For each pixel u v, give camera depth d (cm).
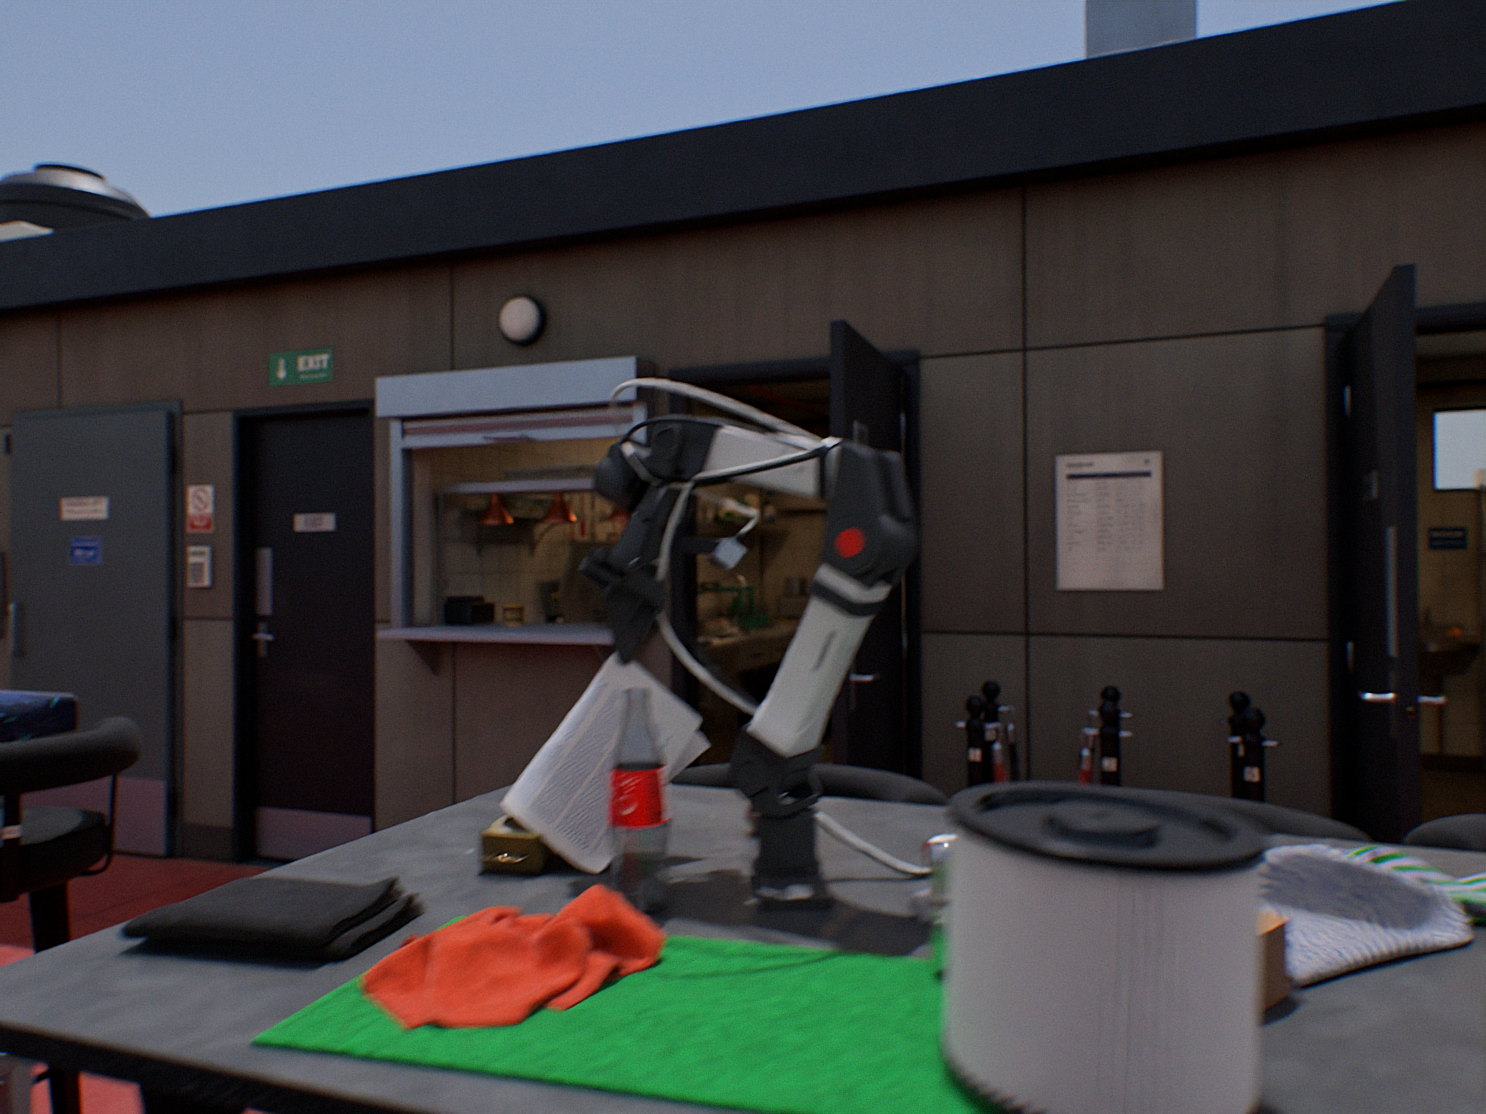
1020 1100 62.1
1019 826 68.9
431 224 423.0
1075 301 350.9
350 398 461.7
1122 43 475.3
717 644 584.4
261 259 455.3
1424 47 299.1
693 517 407.0
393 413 432.1
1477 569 674.6
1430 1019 78.0
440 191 421.4
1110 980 60.0
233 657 485.5
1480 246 310.2
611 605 118.8
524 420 420.4
